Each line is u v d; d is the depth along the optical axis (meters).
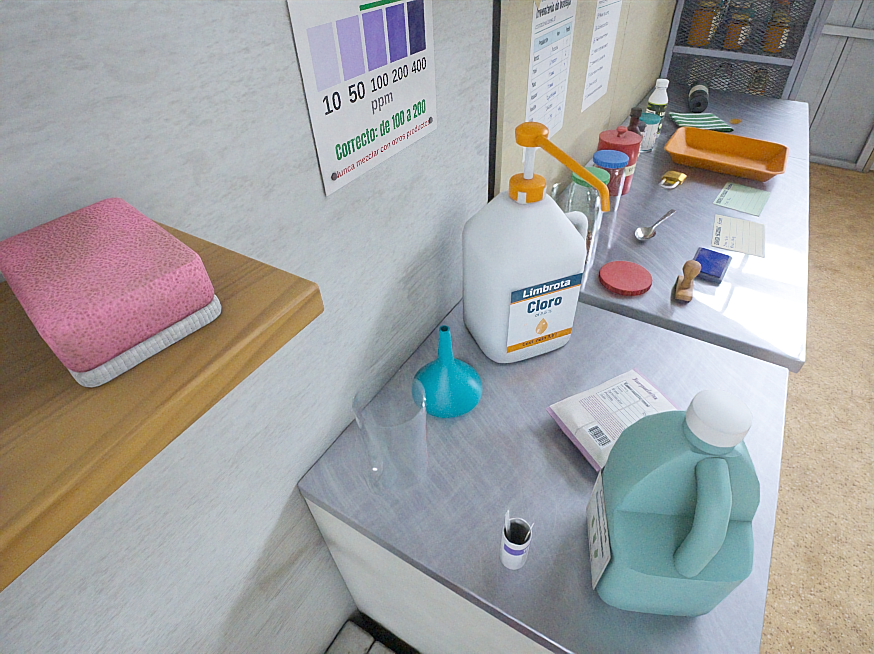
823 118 3.162
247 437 0.485
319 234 0.480
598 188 0.474
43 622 0.345
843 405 1.714
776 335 0.775
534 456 0.604
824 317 2.079
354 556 0.660
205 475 0.450
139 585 0.419
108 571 0.385
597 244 0.999
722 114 1.580
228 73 0.339
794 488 1.481
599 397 0.632
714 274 0.885
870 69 2.873
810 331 2.016
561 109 0.985
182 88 0.314
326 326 0.540
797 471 1.525
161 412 0.185
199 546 0.473
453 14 0.551
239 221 0.391
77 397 0.190
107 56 0.269
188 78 0.315
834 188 3.002
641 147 1.345
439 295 0.770
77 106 0.264
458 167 0.685
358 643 0.847
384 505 0.562
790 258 0.938
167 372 0.199
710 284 0.884
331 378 0.582
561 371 0.710
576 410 0.619
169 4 0.288
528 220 0.607
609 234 1.027
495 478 0.583
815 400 1.738
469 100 0.649
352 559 0.677
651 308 0.839
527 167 0.598
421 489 0.576
